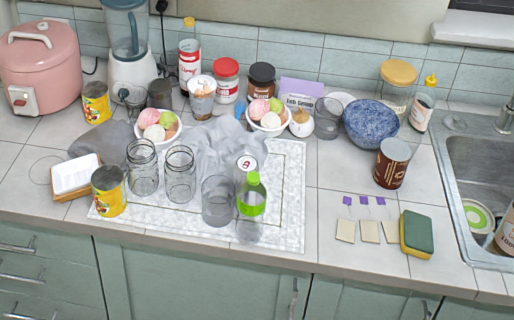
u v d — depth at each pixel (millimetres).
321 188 1271
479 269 1101
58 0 1600
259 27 1519
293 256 1118
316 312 1266
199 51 1462
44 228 1266
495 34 1372
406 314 1205
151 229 1166
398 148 1242
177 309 1388
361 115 1431
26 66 1345
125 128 1408
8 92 1423
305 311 1283
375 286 1166
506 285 1073
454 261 1115
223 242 1143
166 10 1540
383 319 1247
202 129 1360
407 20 1431
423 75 1513
